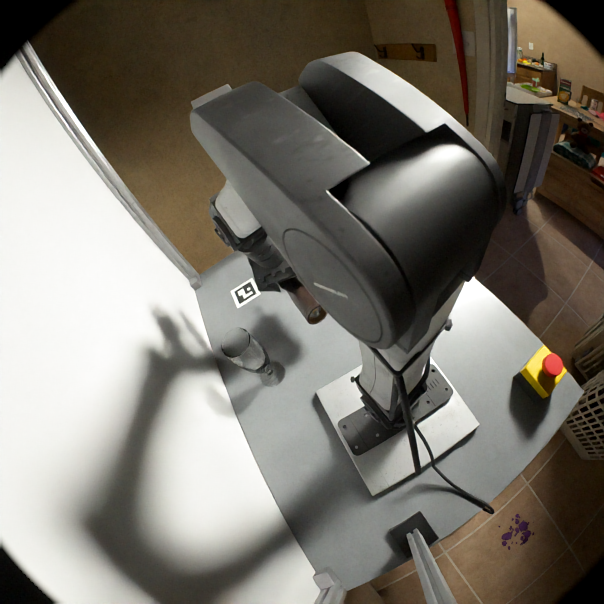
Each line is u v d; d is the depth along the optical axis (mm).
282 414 464
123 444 184
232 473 328
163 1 430
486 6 345
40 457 96
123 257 386
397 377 149
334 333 530
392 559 273
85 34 369
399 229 69
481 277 1322
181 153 976
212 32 631
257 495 341
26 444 90
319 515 345
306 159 70
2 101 112
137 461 186
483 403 370
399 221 69
